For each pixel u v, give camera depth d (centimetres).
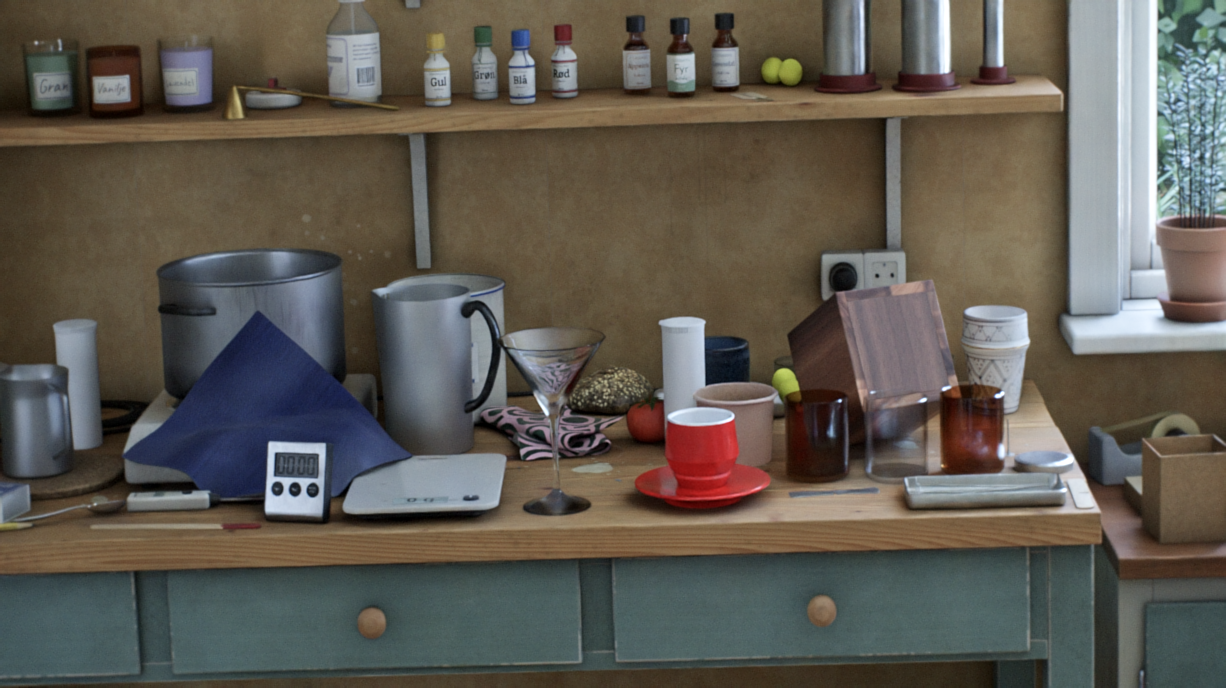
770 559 298.7
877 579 298.6
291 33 352.4
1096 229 350.0
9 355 360.8
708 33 350.6
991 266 354.4
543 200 354.9
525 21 351.1
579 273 356.4
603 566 300.4
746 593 299.4
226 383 319.6
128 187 356.5
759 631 300.1
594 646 302.0
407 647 301.7
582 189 354.5
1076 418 357.4
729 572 299.1
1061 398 357.0
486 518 300.7
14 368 326.1
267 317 318.7
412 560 297.5
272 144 354.9
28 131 335.4
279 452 302.2
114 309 359.3
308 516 300.8
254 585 301.1
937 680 364.0
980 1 348.7
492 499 300.6
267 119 334.5
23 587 302.1
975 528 294.7
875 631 299.6
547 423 331.0
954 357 356.6
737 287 356.0
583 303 357.0
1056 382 356.7
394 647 301.8
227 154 355.3
